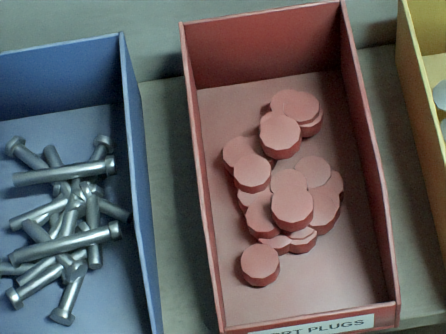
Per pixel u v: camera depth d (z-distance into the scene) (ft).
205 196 2.069
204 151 2.337
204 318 2.158
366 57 2.433
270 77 2.407
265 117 2.277
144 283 2.011
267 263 2.126
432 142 2.092
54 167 2.227
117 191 2.308
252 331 2.036
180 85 2.445
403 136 2.321
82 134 2.390
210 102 2.398
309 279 2.163
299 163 2.245
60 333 2.157
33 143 2.391
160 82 2.454
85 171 2.215
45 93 2.359
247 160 2.218
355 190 2.252
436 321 2.149
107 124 2.396
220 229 2.238
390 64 2.417
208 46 2.287
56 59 2.263
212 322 2.152
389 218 1.991
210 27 2.233
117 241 2.248
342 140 2.316
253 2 2.288
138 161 2.155
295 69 2.392
